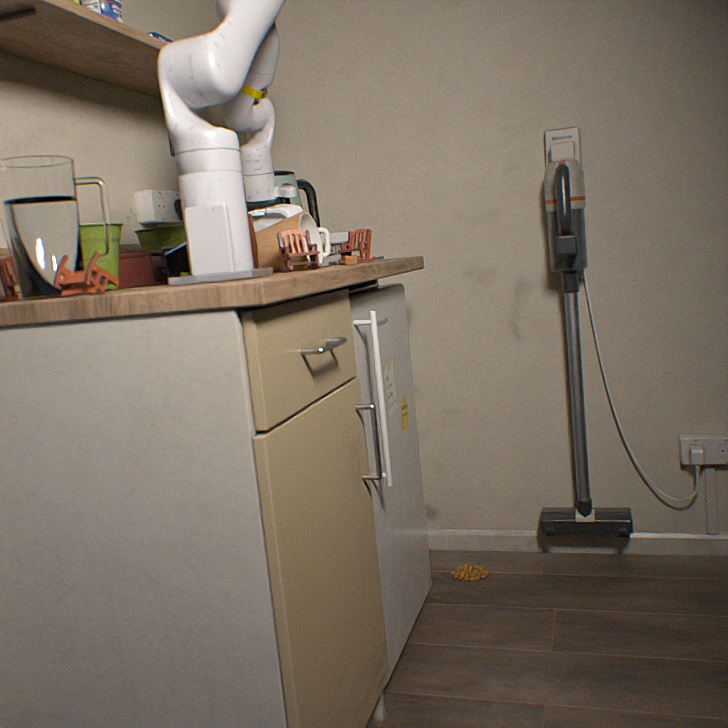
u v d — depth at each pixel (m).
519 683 1.531
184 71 1.024
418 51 2.045
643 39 1.884
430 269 2.130
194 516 1.016
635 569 1.986
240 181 1.077
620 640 1.652
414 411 1.837
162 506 1.029
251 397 0.993
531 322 2.073
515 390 2.115
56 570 1.099
